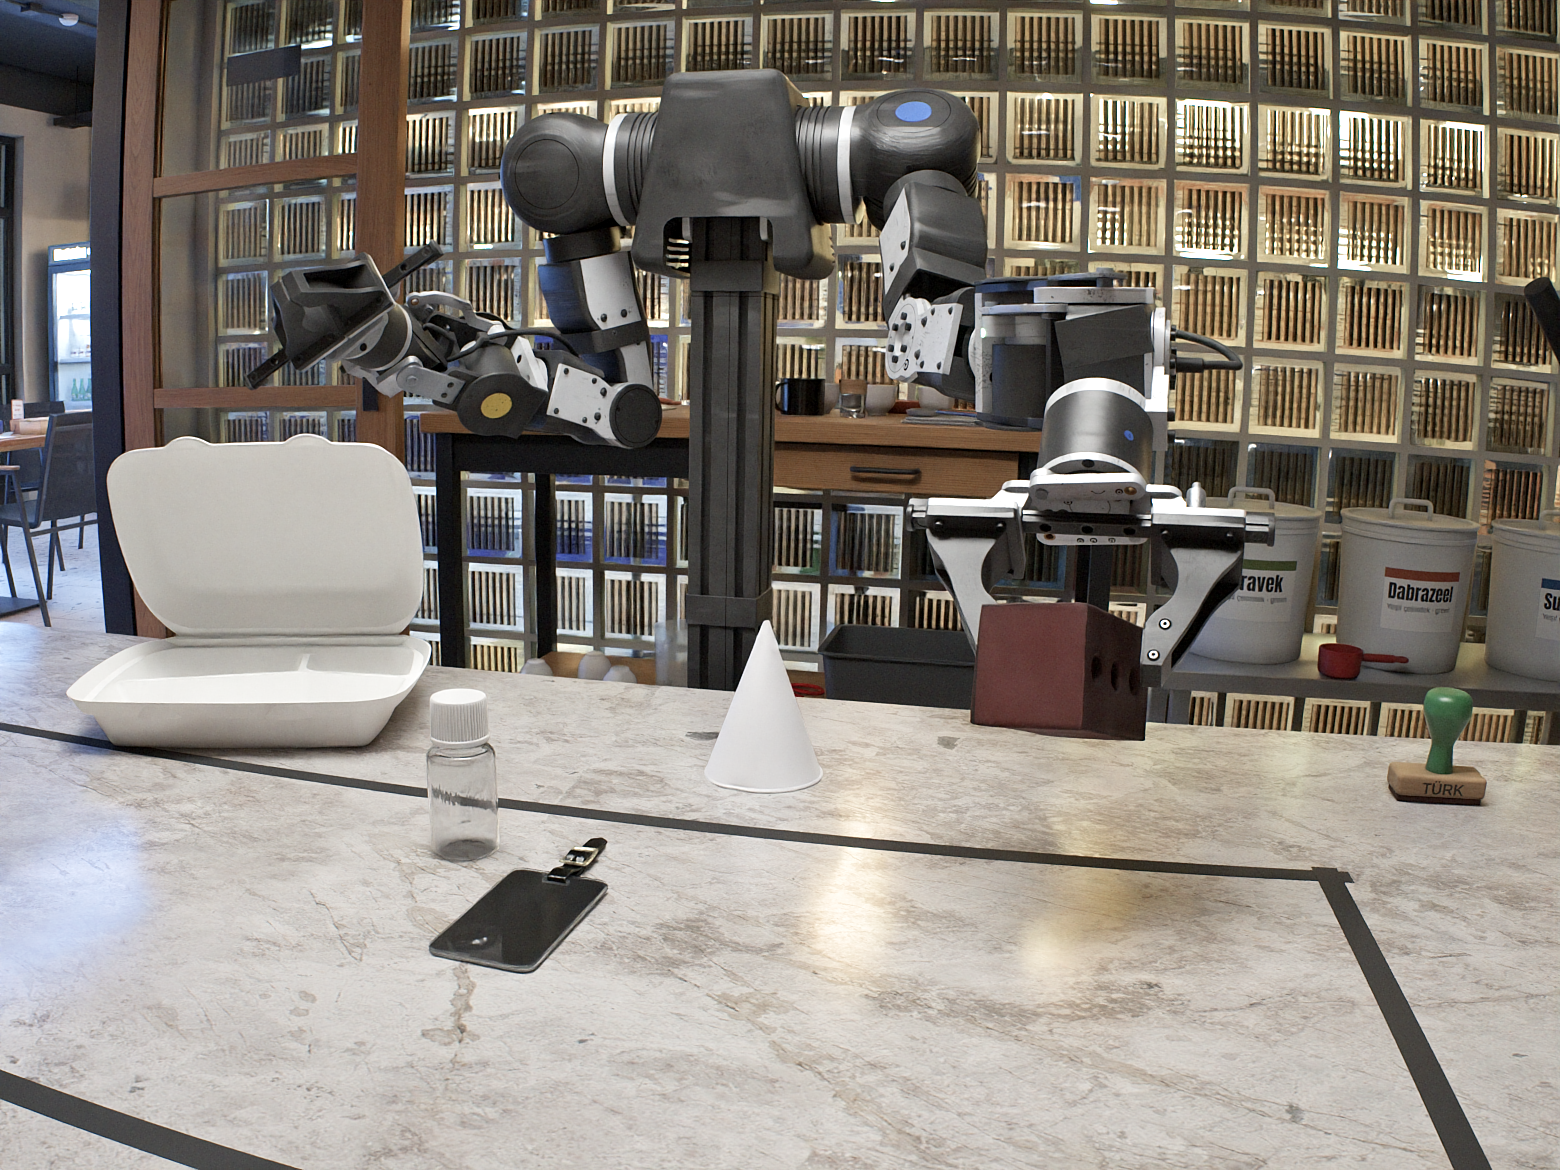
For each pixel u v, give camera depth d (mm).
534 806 653
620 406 1036
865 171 910
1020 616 489
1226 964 479
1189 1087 391
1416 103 2431
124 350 2863
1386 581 2264
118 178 2818
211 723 708
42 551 6092
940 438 2146
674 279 2890
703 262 966
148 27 2684
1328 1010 437
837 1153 359
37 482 5538
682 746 765
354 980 454
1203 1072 399
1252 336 2623
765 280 967
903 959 490
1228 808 663
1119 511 555
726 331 974
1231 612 2335
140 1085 366
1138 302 593
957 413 2191
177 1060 384
